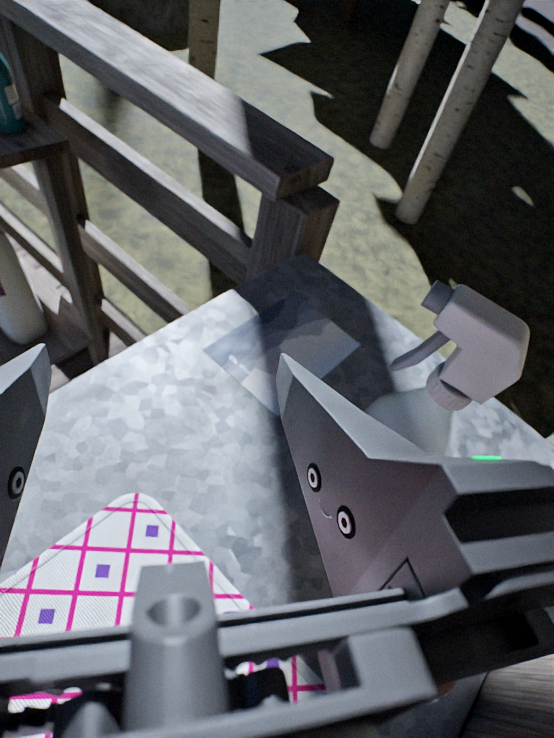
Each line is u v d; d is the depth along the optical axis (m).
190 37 2.671
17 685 0.054
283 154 0.546
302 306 0.552
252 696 0.053
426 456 0.086
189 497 0.383
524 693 0.312
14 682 0.053
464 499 0.062
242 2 4.176
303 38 3.977
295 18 4.311
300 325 0.532
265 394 0.463
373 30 4.856
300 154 0.557
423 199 2.326
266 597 0.354
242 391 0.458
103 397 0.413
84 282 1.016
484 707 0.338
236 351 0.485
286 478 0.417
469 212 2.762
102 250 1.060
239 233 0.716
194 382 0.449
